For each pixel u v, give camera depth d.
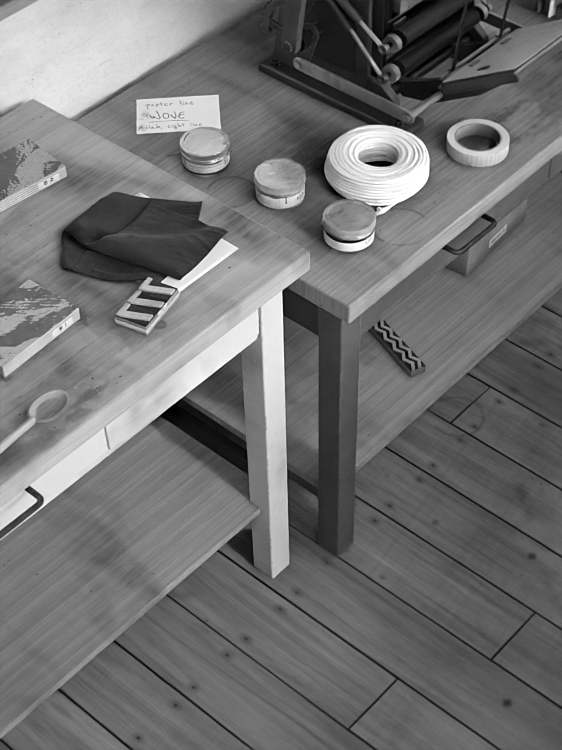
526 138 2.451
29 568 2.509
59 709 2.558
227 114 2.520
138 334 2.011
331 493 2.627
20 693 2.336
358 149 2.361
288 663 2.612
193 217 2.176
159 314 2.017
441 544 2.786
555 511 2.832
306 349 2.885
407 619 2.669
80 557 2.523
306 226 2.308
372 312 2.339
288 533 2.685
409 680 2.579
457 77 2.364
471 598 2.697
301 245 2.276
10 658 2.383
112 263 2.110
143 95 2.567
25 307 2.023
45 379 1.956
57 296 2.036
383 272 2.228
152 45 2.604
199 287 2.073
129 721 2.538
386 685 2.575
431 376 2.824
